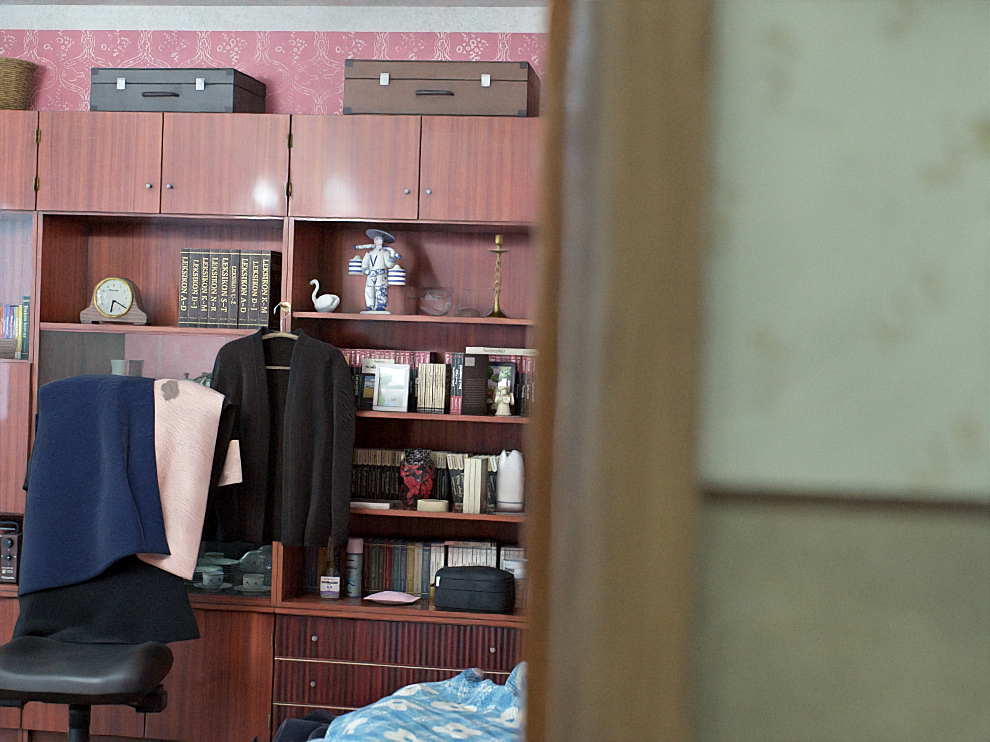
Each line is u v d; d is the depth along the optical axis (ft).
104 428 17.474
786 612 3.303
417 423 19.644
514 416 18.353
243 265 18.955
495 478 19.037
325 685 18.451
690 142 3.276
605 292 3.311
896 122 3.264
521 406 19.014
